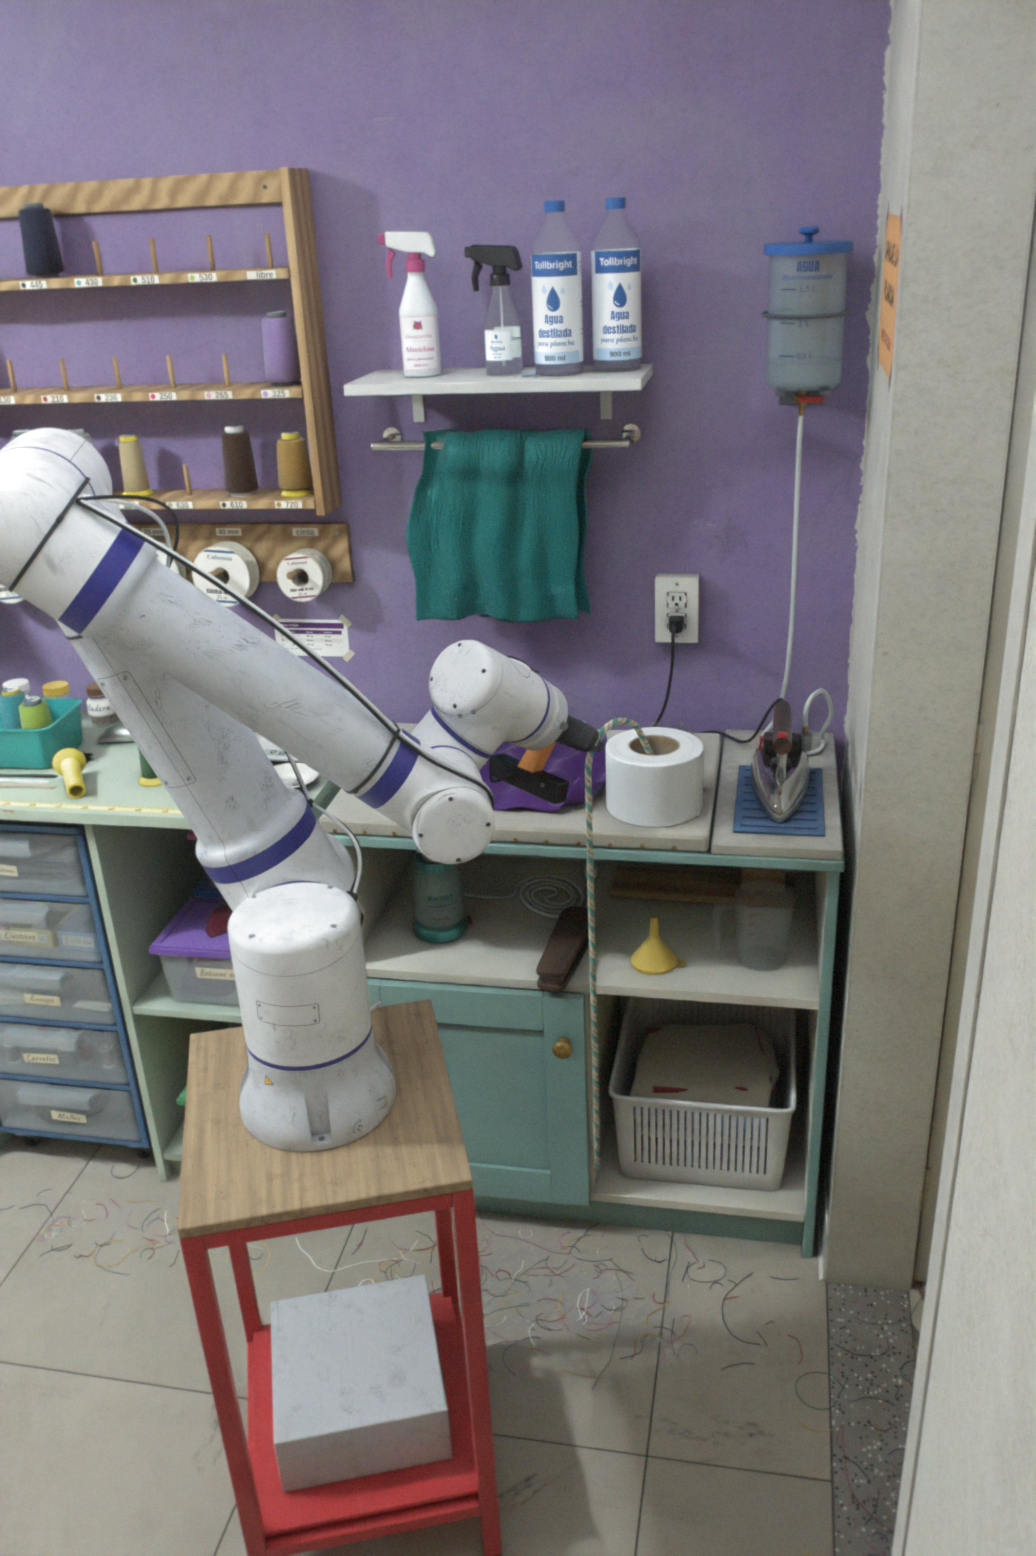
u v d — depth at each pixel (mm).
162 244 2184
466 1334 1589
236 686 1373
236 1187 1494
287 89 2042
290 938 1458
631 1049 2526
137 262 2206
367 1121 1563
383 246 2116
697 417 2135
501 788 2118
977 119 1449
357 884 1625
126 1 2032
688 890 2358
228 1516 1869
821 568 2201
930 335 1554
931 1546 906
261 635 1399
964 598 1680
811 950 2179
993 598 1690
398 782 1453
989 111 1443
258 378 2251
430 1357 1812
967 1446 783
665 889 2365
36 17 2068
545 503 2137
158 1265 2328
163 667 1366
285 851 1598
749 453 2143
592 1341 2130
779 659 2284
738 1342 2114
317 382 2167
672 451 2166
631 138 1976
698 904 2337
